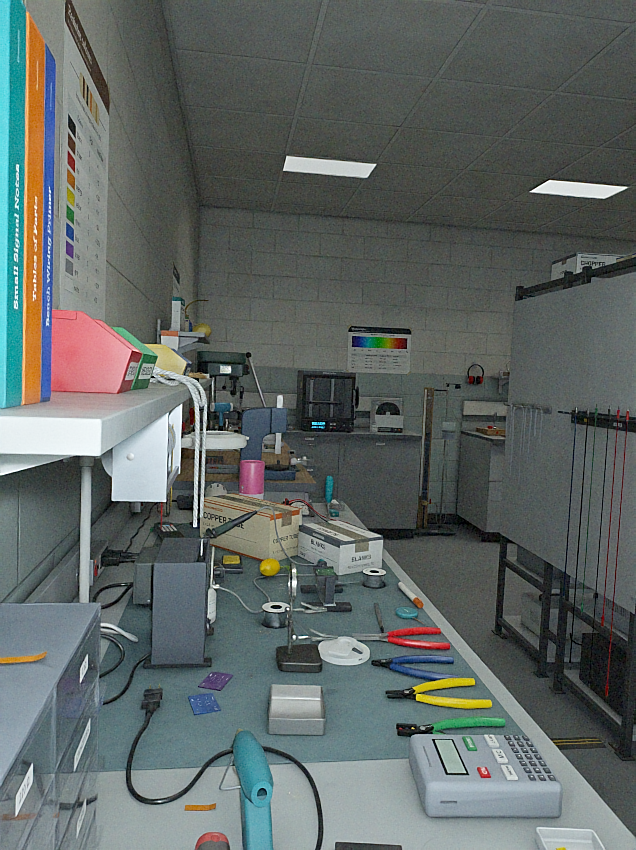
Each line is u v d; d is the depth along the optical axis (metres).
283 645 1.082
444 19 2.521
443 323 5.911
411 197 5.008
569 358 2.793
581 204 5.000
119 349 0.593
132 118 1.898
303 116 3.527
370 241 5.762
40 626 0.515
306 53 2.834
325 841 0.634
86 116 1.319
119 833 0.633
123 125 1.754
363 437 5.251
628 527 2.345
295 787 0.715
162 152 2.682
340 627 1.170
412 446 5.314
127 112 1.810
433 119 3.492
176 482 2.653
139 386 0.746
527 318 3.203
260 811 0.610
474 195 4.882
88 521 1.143
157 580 0.964
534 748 0.739
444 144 3.855
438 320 5.902
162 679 0.946
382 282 5.804
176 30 2.688
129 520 1.927
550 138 3.690
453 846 0.635
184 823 0.651
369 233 5.755
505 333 6.001
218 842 0.584
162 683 0.934
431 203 5.154
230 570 1.453
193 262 4.960
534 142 3.761
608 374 2.501
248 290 5.644
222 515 1.647
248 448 2.773
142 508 2.000
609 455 2.476
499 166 4.204
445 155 4.042
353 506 5.282
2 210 0.336
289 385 5.756
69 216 1.210
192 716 0.849
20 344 0.364
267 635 1.121
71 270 1.239
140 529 1.825
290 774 0.738
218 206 5.534
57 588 1.127
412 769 0.739
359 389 5.847
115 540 1.699
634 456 2.324
